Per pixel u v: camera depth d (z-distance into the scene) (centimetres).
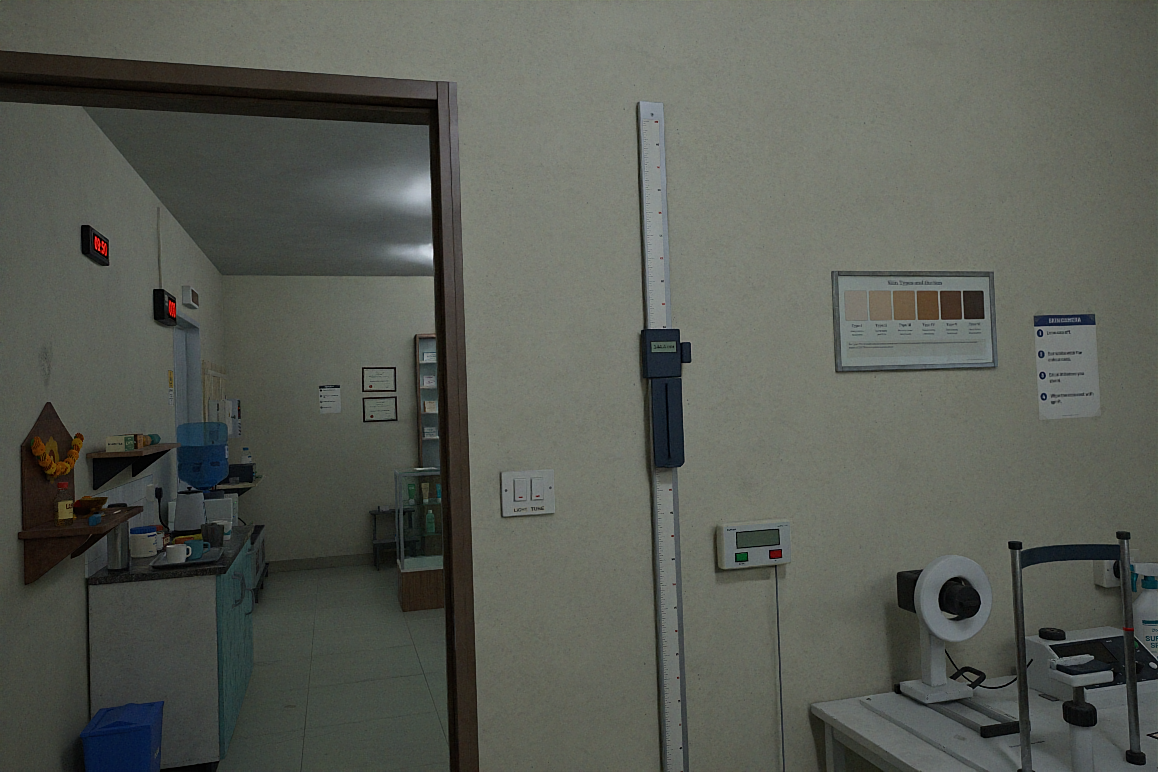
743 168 194.6
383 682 456.6
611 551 183.4
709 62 193.1
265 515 780.5
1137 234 224.5
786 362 196.0
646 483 186.0
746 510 192.2
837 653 197.2
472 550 175.4
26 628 267.3
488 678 175.5
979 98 212.5
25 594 267.1
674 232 189.5
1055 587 214.1
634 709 183.7
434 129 179.9
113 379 380.7
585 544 181.9
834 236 200.4
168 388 505.1
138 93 164.9
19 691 260.3
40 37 157.1
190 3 164.1
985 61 213.3
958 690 185.9
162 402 488.0
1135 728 155.5
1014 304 213.5
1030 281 215.0
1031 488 213.1
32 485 272.2
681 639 184.5
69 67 157.5
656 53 189.7
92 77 158.5
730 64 194.5
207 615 340.3
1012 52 215.6
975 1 213.0
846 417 199.8
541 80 182.4
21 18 156.4
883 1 205.9
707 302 191.2
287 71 167.7
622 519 184.2
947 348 207.0
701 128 192.1
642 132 185.6
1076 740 152.0
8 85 159.0
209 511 478.0
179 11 163.6
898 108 206.1
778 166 197.0
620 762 182.5
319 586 709.8
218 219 552.8
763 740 191.5
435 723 395.1
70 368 319.0
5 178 260.8
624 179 186.8
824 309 199.1
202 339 646.2
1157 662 193.7
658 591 183.4
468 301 176.7
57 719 294.2
